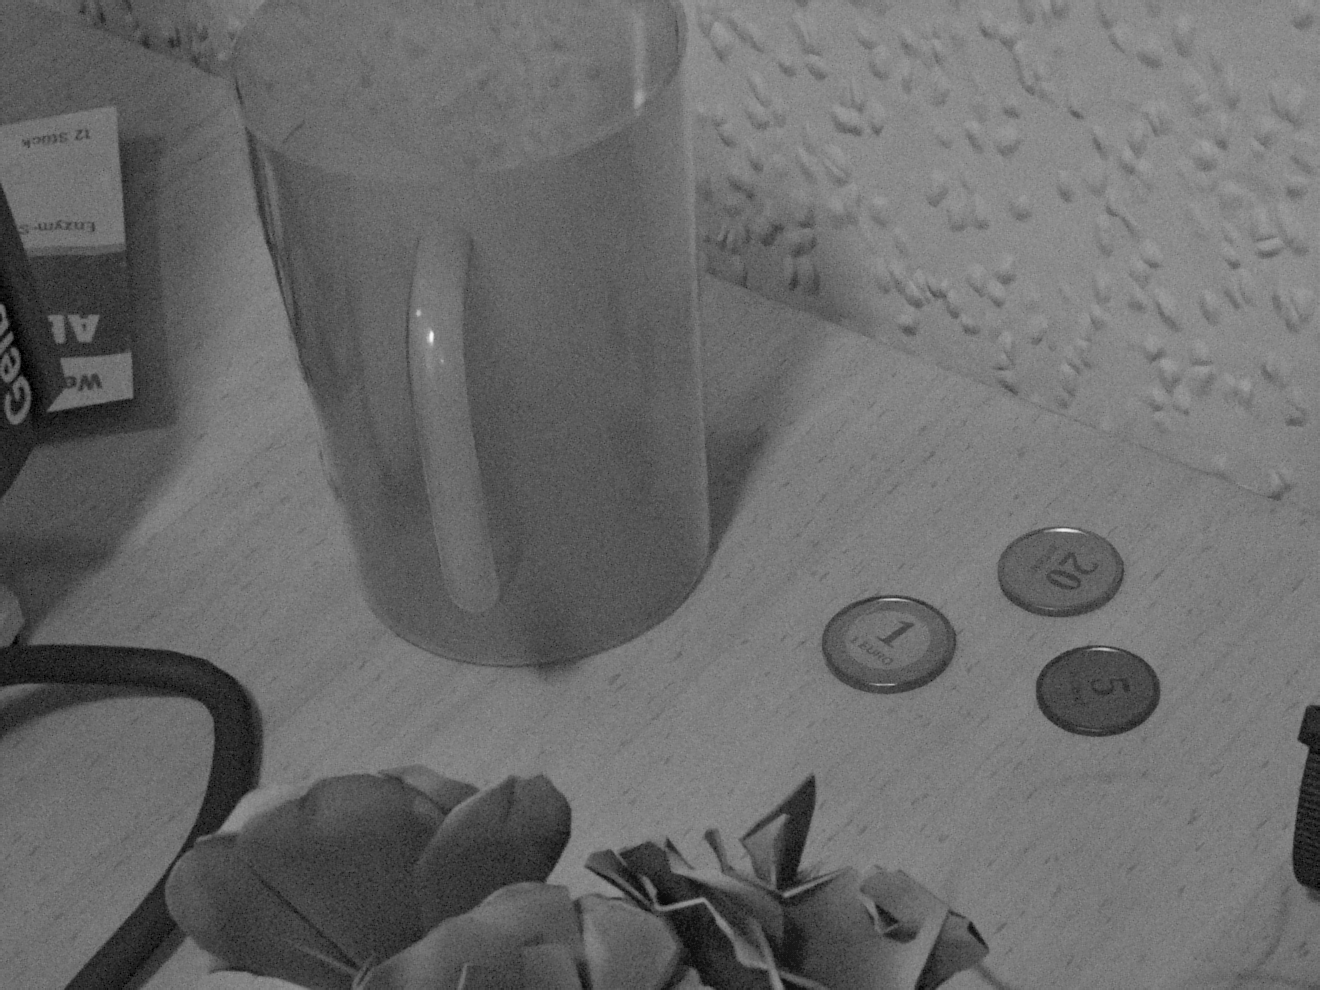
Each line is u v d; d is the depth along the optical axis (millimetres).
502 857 265
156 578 640
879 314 705
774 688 609
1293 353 641
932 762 594
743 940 248
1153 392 669
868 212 689
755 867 265
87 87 763
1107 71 627
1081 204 651
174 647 626
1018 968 558
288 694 615
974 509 642
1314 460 654
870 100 669
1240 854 574
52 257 706
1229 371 654
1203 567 627
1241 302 641
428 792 262
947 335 696
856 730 600
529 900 247
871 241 693
